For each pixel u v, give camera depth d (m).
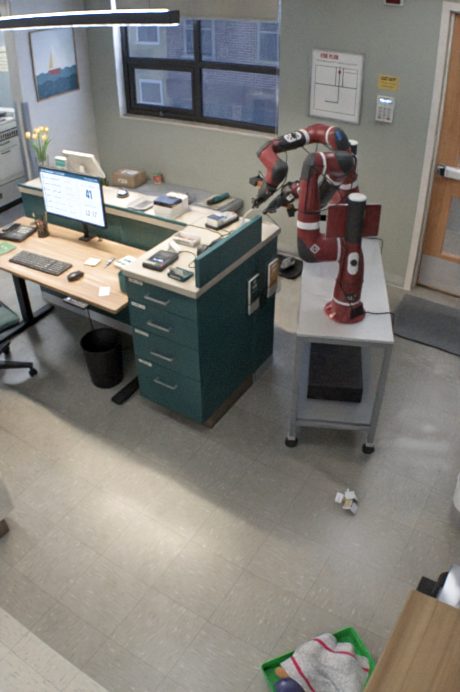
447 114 3.675
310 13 3.696
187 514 2.747
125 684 2.043
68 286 3.100
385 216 4.239
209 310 2.783
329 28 3.686
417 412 3.311
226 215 3.199
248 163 4.664
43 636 2.198
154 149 5.125
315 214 2.525
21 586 2.392
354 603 2.332
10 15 4.083
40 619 2.263
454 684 0.377
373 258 3.251
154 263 2.771
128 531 2.661
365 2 3.451
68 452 3.080
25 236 3.598
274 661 2.084
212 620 2.284
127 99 5.100
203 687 2.039
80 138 5.251
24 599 2.339
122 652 2.157
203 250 2.761
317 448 3.097
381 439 3.140
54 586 2.402
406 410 3.328
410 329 3.999
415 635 0.414
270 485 2.892
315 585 2.414
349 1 3.504
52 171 3.319
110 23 2.510
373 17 3.481
